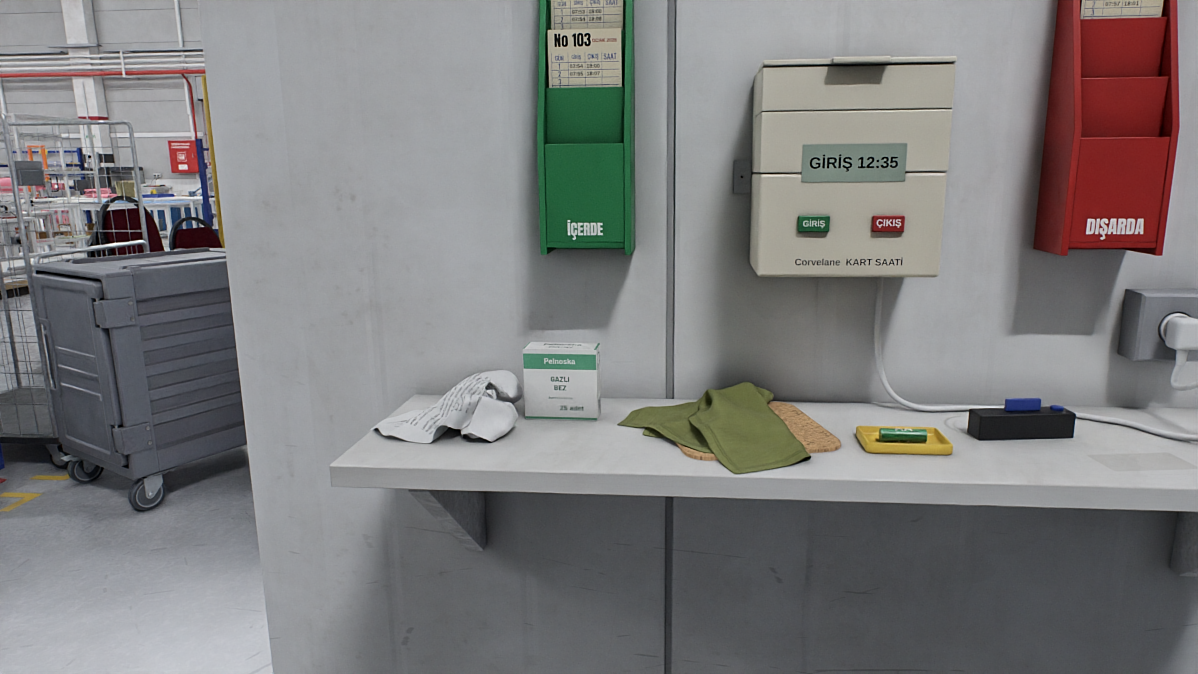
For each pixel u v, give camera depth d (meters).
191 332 2.903
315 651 1.160
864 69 0.815
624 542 1.079
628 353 1.023
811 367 1.005
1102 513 1.010
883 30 0.915
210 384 2.985
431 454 0.836
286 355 1.067
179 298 2.857
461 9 0.952
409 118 0.985
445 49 0.964
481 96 0.972
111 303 2.639
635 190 0.978
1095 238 0.873
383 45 0.970
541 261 1.008
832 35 0.921
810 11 0.918
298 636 1.157
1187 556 0.981
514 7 0.946
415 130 0.988
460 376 1.050
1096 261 0.947
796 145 0.837
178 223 4.841
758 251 0.865
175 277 2.819
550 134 0.920
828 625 1.077
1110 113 0.861
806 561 1.060
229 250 1.043
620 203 0.912
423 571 1.116
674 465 0.799
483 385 0.932
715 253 0.986
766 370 1.011
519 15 0.948
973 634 1.060
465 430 0.879
